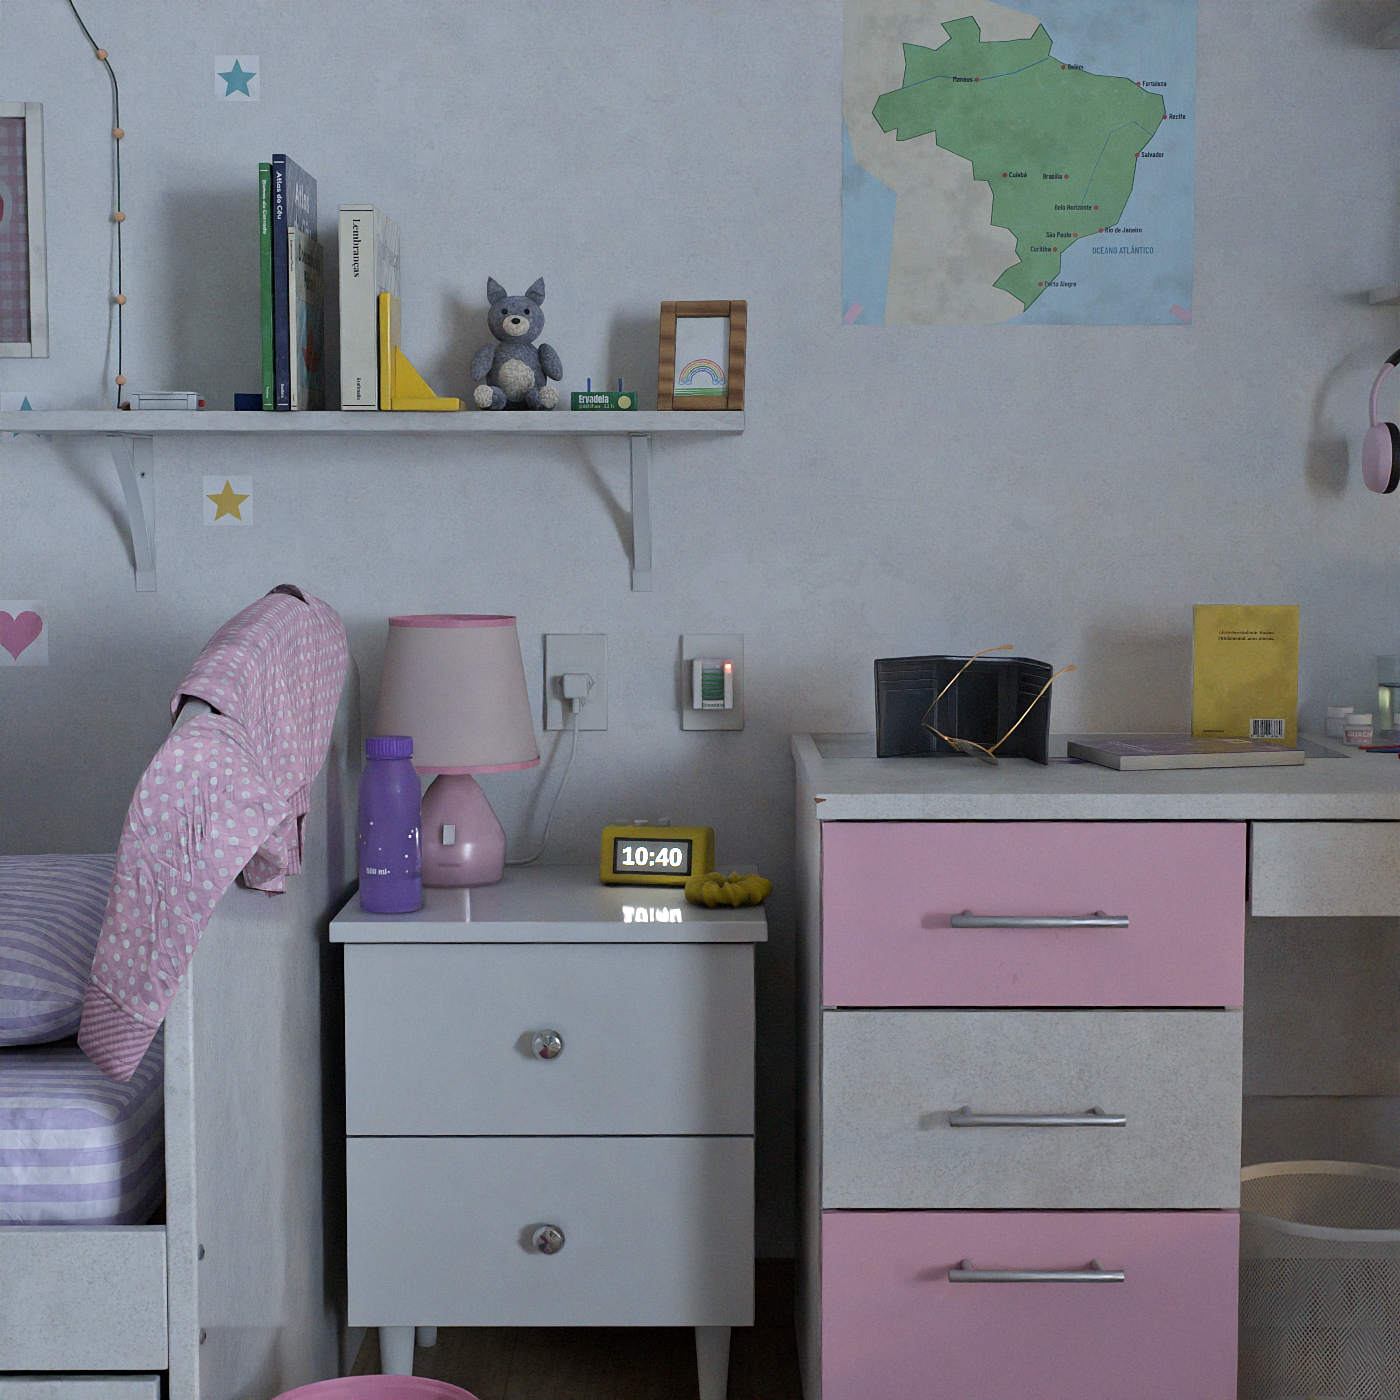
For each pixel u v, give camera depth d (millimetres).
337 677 2467
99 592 2903
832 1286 2352
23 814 2925
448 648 2683
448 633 2685
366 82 2855
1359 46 2854
